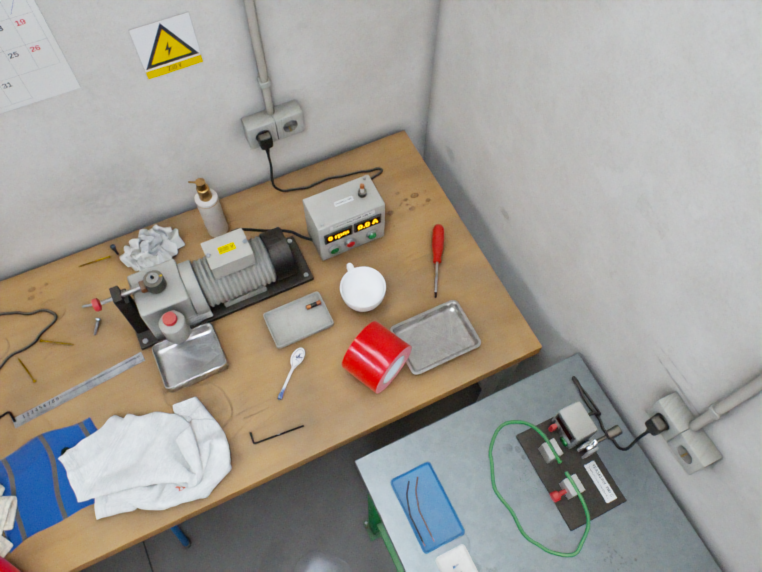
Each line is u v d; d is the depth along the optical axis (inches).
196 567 87.82
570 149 52.35
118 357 63.31
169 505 56.59
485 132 64.84
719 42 35.33
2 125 52.82
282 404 61.42
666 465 57.86
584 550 56.01
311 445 59.73
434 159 80.21
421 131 78.79
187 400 61.31
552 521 57.03
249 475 58.47
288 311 65.58
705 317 45.24
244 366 63.06
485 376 63.81
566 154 53.16
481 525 56.81
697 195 41.35
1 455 59.00
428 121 77.23
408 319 64.39
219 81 58.98
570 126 51.11
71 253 68.85
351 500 91.93
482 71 60.58
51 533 56.10
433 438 60.16
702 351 47.00
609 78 44.69
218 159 67.15
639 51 41.09
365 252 68.87
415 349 63.92
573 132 51.06
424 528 56.53
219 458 57.88
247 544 89.18
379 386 59.30
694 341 47.39
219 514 90.88
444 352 63.82
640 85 42.19
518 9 51.39
